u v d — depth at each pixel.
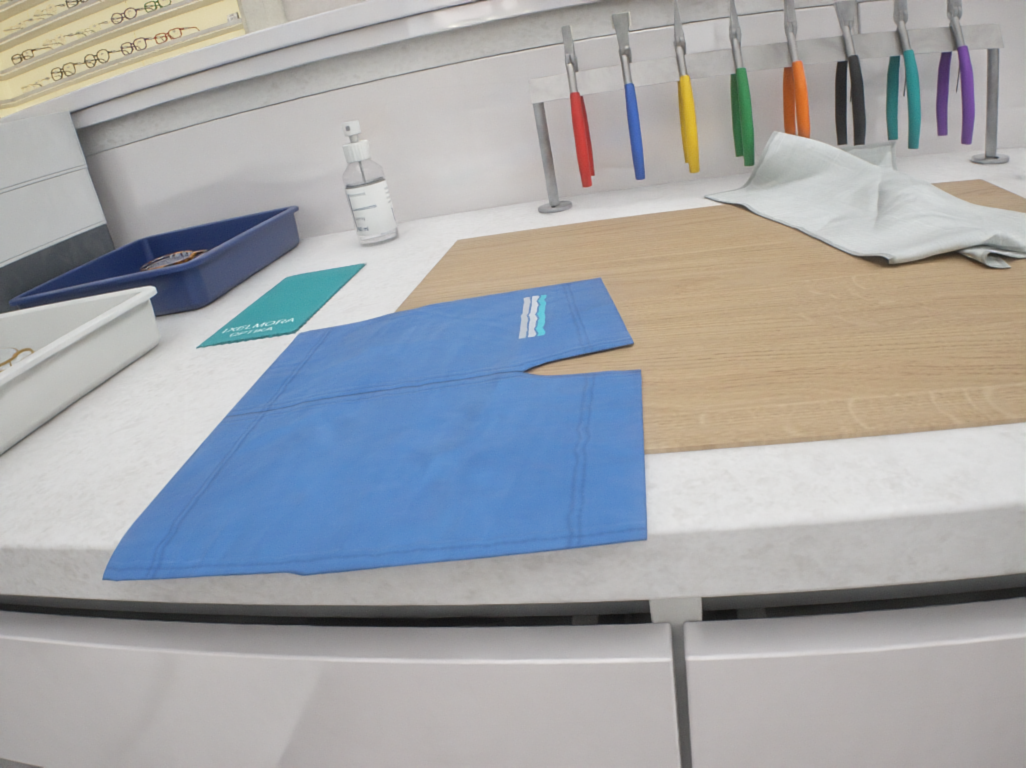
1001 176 0.481
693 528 0.192
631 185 0.650
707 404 0.247
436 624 0.373
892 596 0.248
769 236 0.421
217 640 0.261
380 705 0.251
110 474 0.287
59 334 0.476
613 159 0.641
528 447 0.238
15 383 0.337
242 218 0.688
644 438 0.234
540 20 0.593
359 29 0.607
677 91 0.604
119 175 0.722
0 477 0.306
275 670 0.252
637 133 0.547
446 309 0.393
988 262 0.319
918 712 0.214
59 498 0.274
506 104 0.632
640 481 0.211
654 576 0.202
